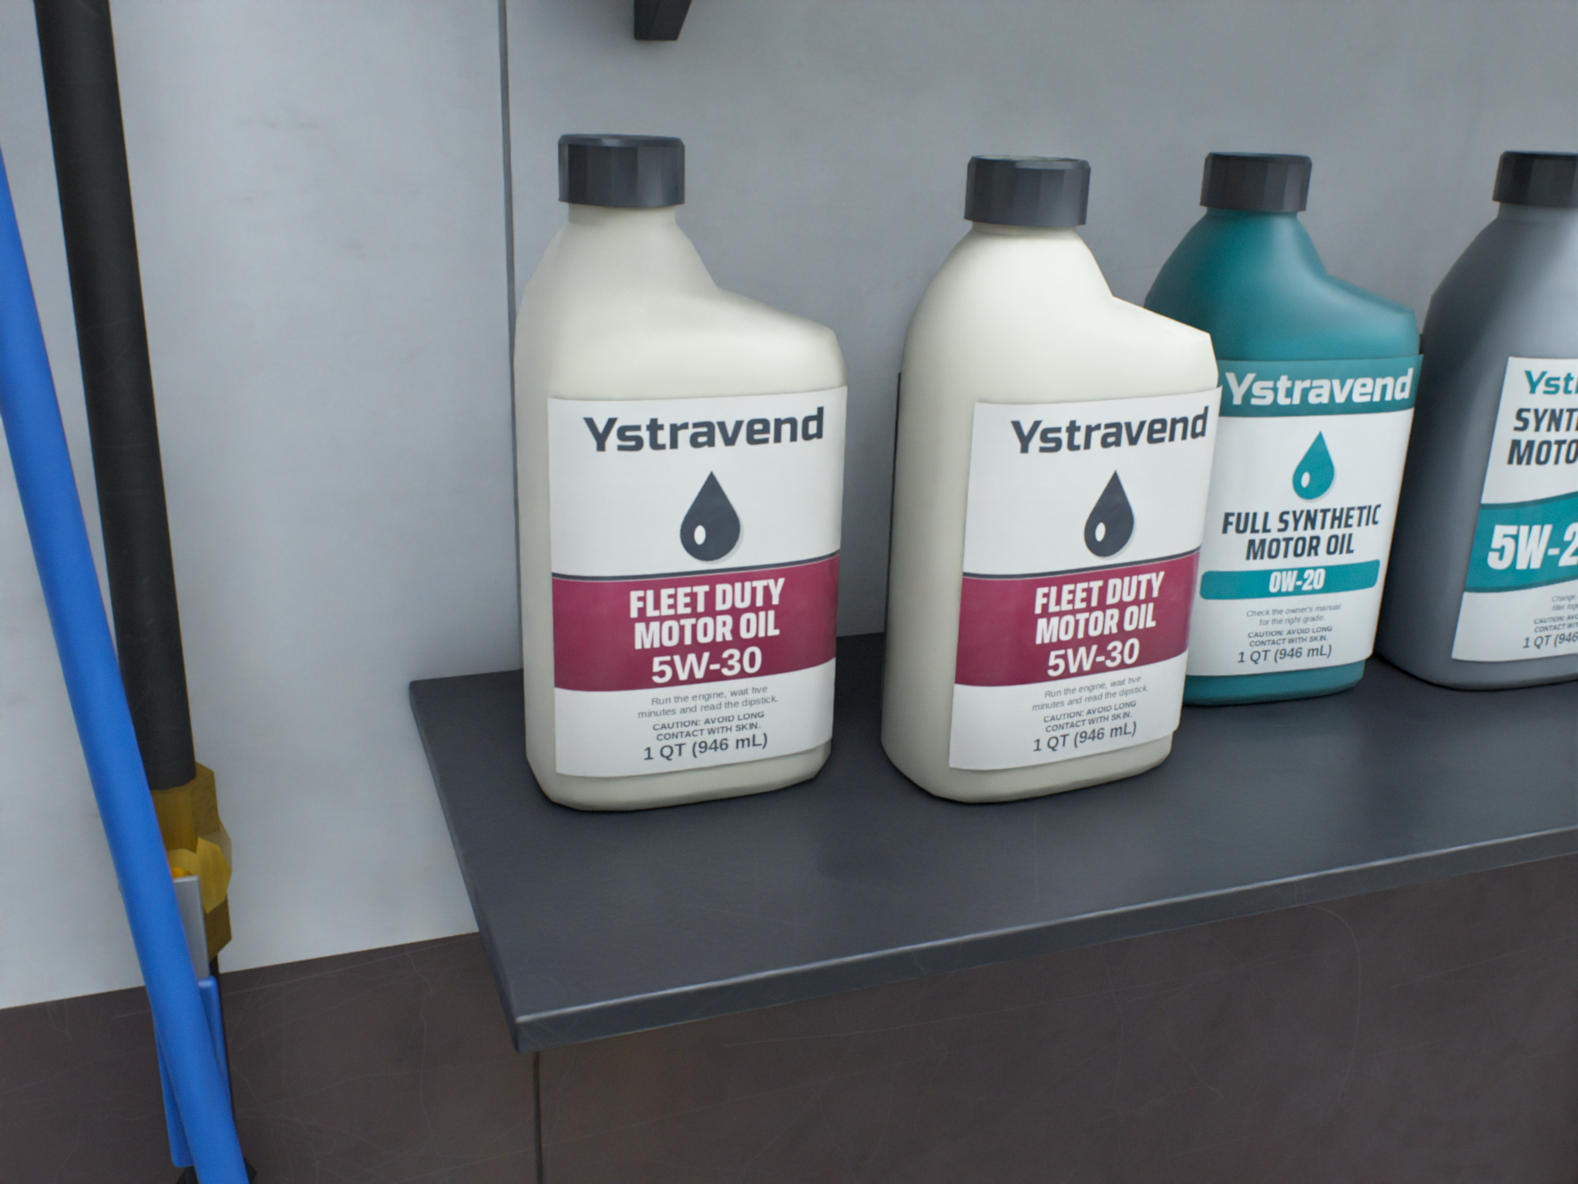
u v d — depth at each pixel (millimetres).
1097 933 445
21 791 555
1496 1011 900
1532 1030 918
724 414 454
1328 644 592
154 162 503
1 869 561
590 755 479
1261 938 809
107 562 495
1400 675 632
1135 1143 827
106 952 586
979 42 590
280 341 535
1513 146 696
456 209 541
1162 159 635
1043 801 510
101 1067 601
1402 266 697
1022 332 453
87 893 576
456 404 564
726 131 566
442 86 526
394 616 583
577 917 431
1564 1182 983
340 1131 649
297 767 589
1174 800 514
